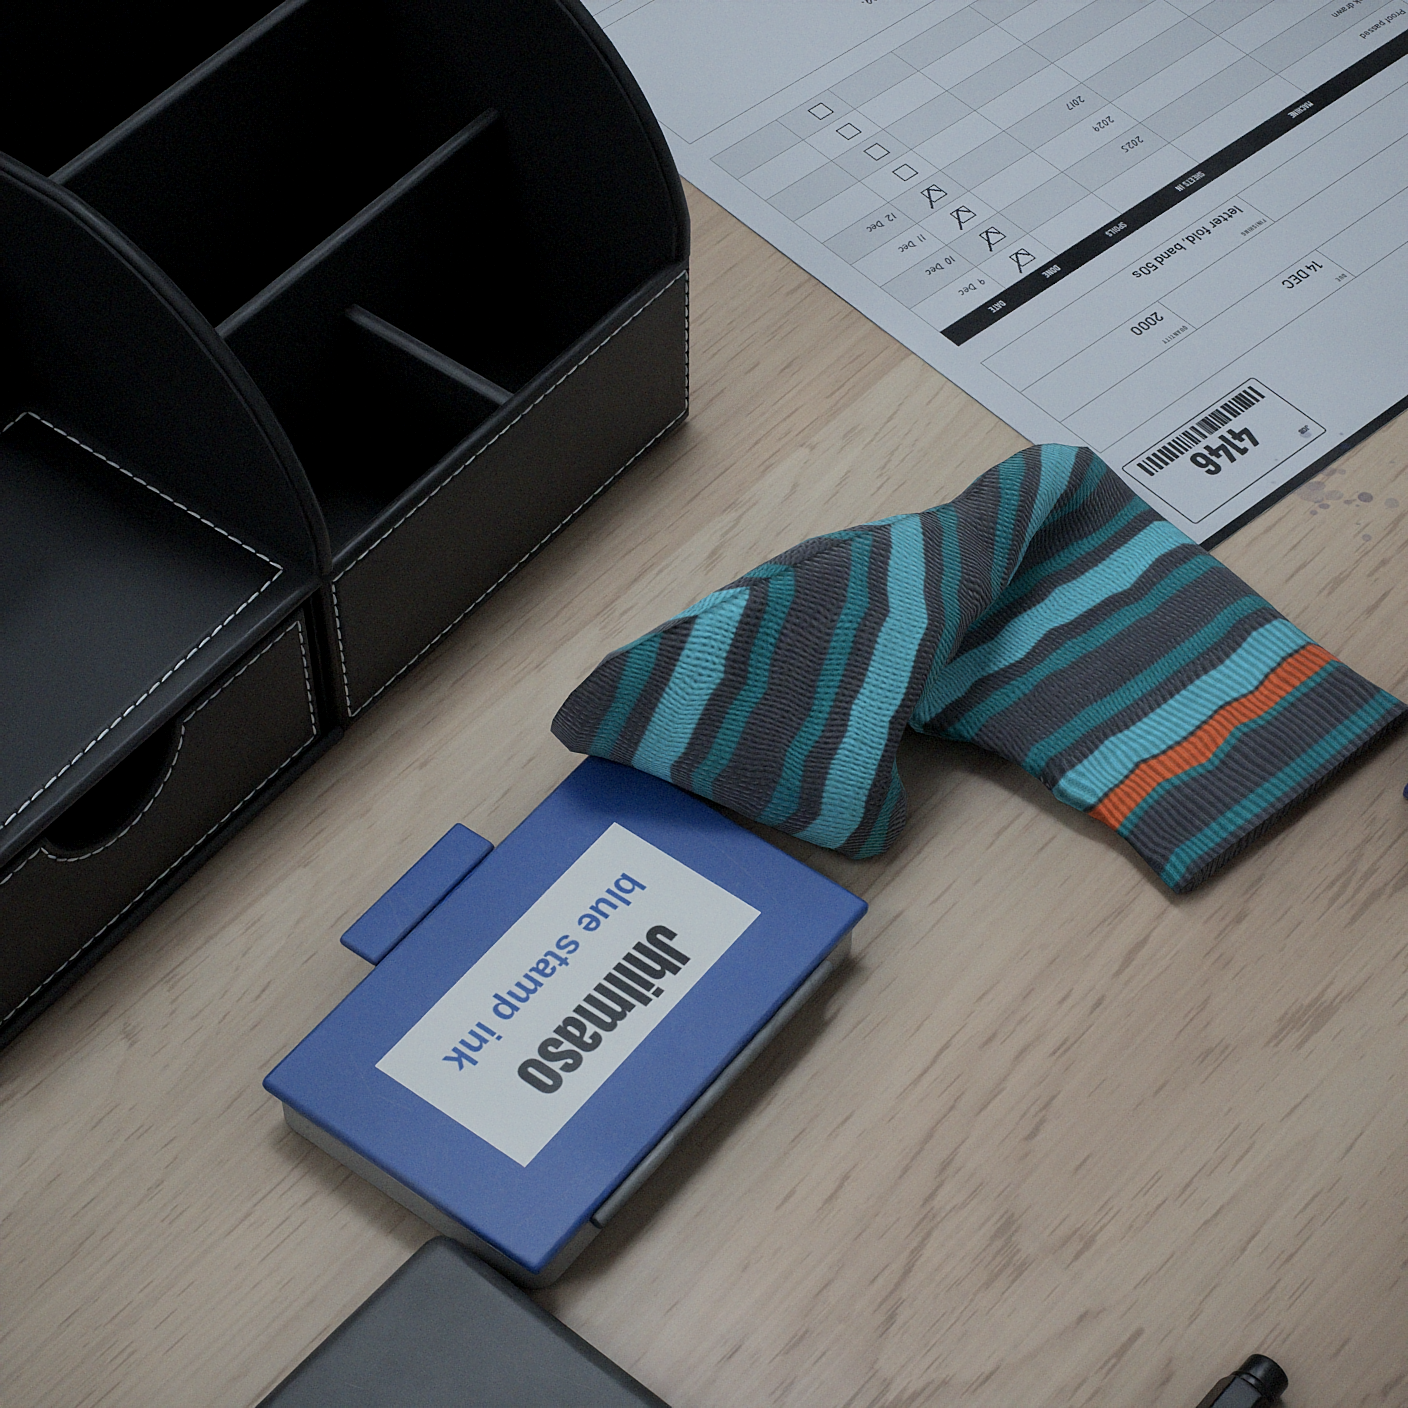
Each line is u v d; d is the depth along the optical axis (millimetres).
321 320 759
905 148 882
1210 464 809
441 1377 636
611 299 797
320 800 744
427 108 794
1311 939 721
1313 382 827
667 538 794
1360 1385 654
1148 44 909
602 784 725
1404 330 839
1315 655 761
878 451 813
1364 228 863
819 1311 663
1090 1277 669
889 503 802
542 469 766
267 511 704
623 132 751
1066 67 903
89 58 762
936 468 809
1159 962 717
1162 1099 695
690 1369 655
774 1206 679
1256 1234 675
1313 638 775
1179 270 852
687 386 806
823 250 857
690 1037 684
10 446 733
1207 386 826
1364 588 785
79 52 758
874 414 820
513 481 757
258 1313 663
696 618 698
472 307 812
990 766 751
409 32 779
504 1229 655
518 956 696
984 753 753
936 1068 700
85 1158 685
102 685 690
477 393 750
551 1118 671
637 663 698
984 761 752
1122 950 719
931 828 740
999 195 870
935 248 857
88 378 717
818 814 712
